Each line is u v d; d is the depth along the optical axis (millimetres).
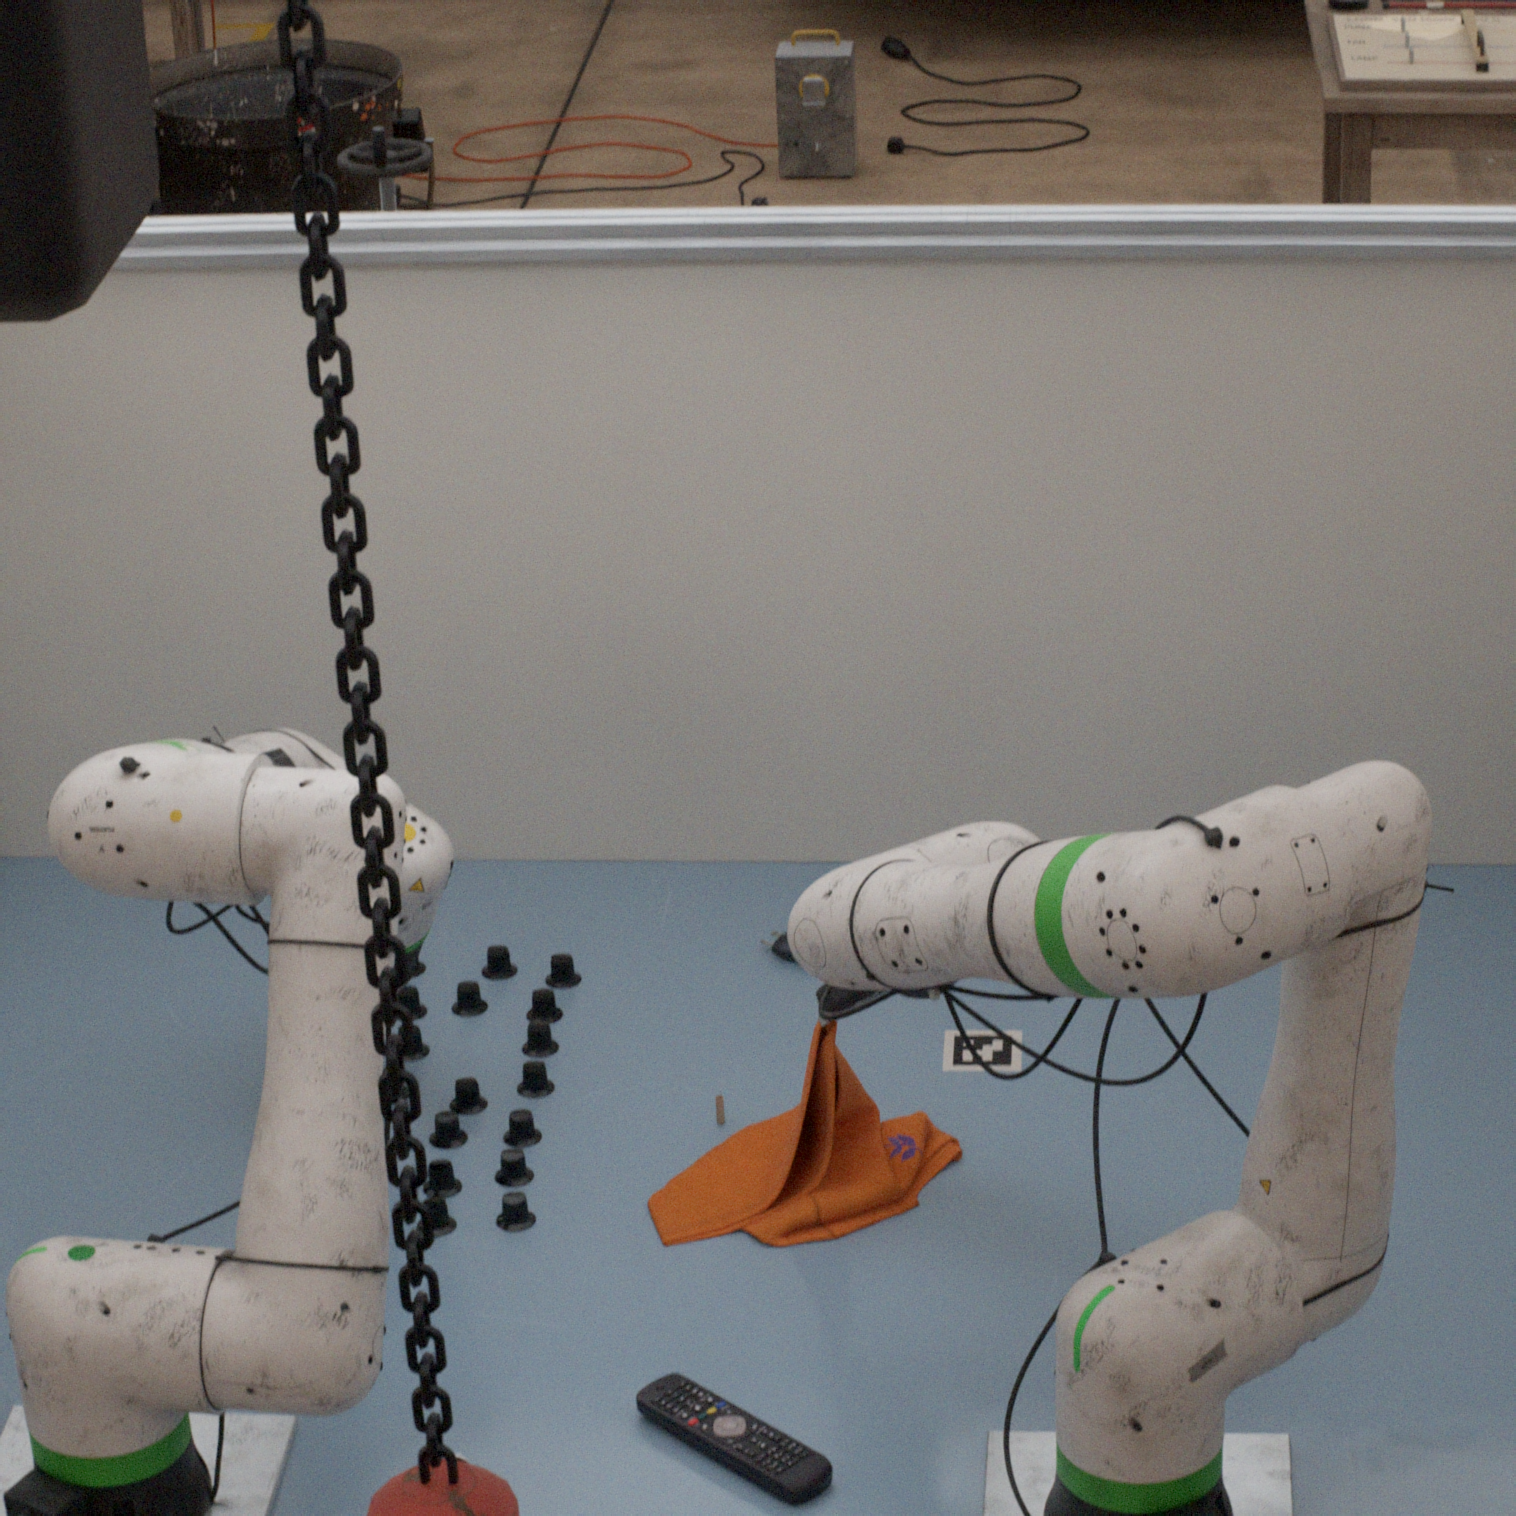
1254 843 2793
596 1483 3215
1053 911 2850
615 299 3905
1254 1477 3164
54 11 1298
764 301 3893
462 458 4000
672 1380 3306
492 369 3951
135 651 4135
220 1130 3738
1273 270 3830
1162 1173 3605
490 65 9588
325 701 4143
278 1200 3036
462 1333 3418
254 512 4048
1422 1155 3612
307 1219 3029
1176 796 4108
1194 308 3856
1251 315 3854
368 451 4005
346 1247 3035
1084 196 8488
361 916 3069
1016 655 4049
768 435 3959
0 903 4169
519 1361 3377
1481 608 3978
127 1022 3930
